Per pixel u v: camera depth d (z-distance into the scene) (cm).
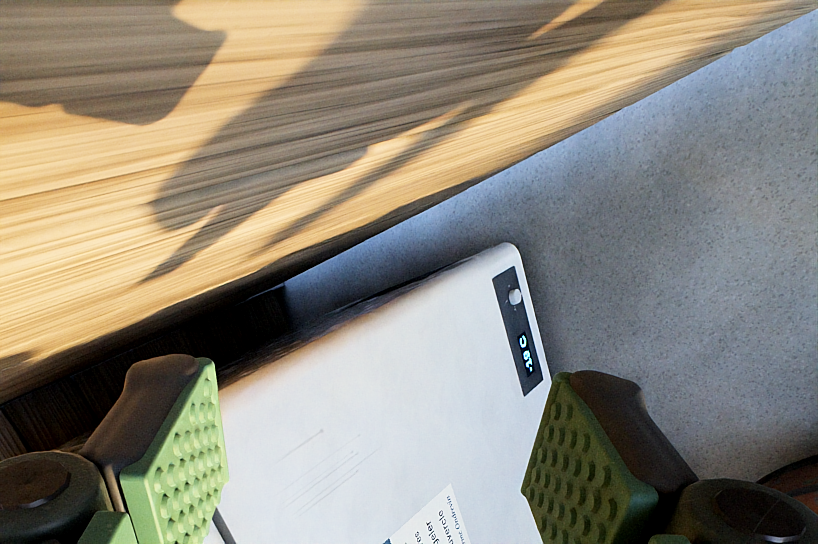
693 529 6.2
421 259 113.6
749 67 70.6
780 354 84.5
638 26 27.6
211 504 9.4
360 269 124.5
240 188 23.1
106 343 73.0
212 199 22.7
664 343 93.7
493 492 94.3
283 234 44.4
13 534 5.8
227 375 77.5
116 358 112.5
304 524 67.1
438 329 82.6
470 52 19.0
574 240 93.7
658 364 96.1
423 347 80.4
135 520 7.1
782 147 72.6
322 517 69.0
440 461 84.2
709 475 101.0
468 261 90.2
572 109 48.8
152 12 9.1
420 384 80.3
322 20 12.0
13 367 50.4
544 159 90.0
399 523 78.6
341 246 95.8
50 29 8.4
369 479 74.2
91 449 7.1
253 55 12.1
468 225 103.7
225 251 39.3
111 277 29.4
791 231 76.3
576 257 95.0
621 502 6.9
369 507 74.5
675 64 54.3
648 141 80.6
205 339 125.6
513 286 95.3
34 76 9.4
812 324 80.3
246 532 61.7
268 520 63.6
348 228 66.2
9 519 5.9
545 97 35.7
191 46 10.6
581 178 88.2
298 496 66.3
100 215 19.1
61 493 6.2
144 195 18.2
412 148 31.9
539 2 17.3
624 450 7.3
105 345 75.7
